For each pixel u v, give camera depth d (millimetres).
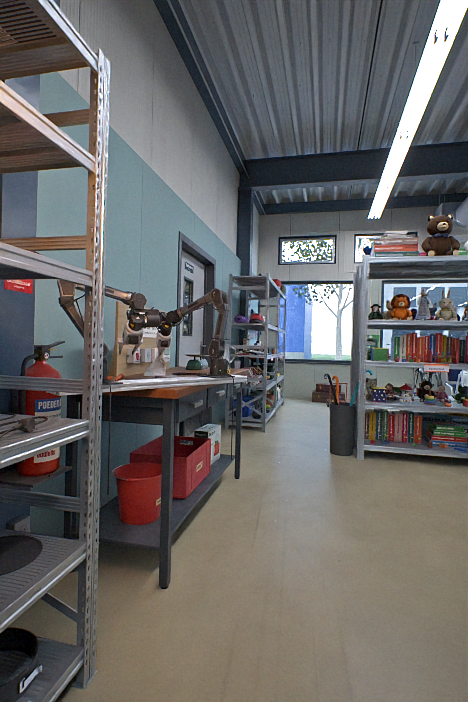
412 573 1896
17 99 908
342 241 8117
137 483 1902
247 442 4363
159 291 3353
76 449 1851
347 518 2488
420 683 1273
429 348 3928
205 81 4103
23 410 1491
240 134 5787
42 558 1130
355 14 3725
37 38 1147
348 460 3768
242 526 2341
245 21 3839
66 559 1130
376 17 3591
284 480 3161
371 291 7986
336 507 2655
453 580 1847
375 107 5150
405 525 2411
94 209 1215
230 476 3223
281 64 4412
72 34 1099
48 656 1195
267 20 3820
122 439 2801
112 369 2244
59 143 1053
